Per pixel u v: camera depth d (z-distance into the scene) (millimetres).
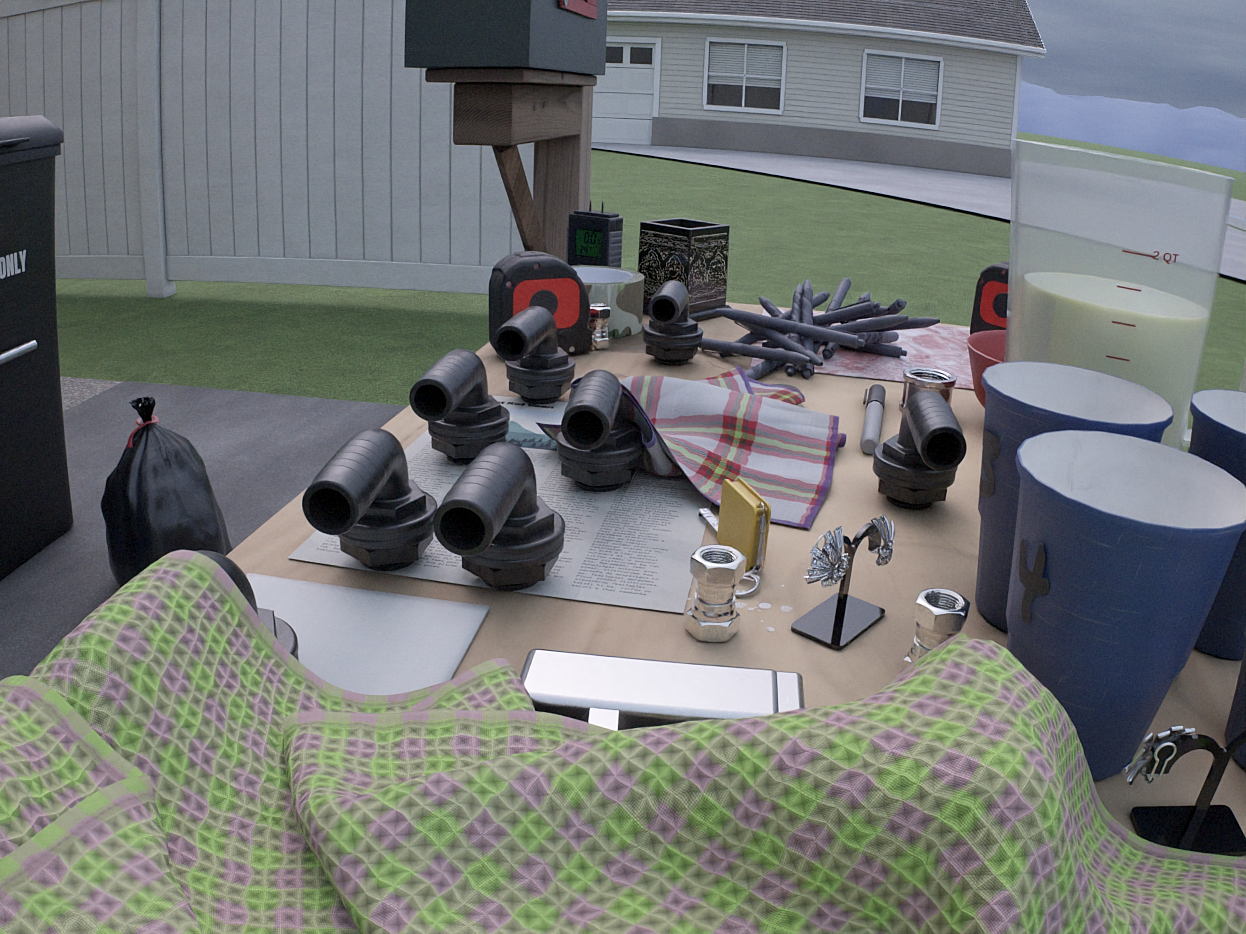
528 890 243
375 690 389
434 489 587
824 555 416
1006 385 463
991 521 439
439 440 613
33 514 2070
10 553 1991
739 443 666
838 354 924
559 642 435
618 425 584
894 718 248
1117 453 366
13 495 1985
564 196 1704
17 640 1749
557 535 466
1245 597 402
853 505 591
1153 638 303
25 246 1899
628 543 529
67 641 266
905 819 226
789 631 450
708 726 263
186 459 1929
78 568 2056
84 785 233
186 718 278
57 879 188
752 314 886
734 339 967
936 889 219
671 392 697
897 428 731
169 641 288
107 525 1889
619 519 558
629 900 243
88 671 260
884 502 597
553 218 1722
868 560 521
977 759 227
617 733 270
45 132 1864
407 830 243
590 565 503
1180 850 285
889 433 720
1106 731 326
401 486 478
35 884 184
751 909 239
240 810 272
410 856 240
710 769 252
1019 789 219
